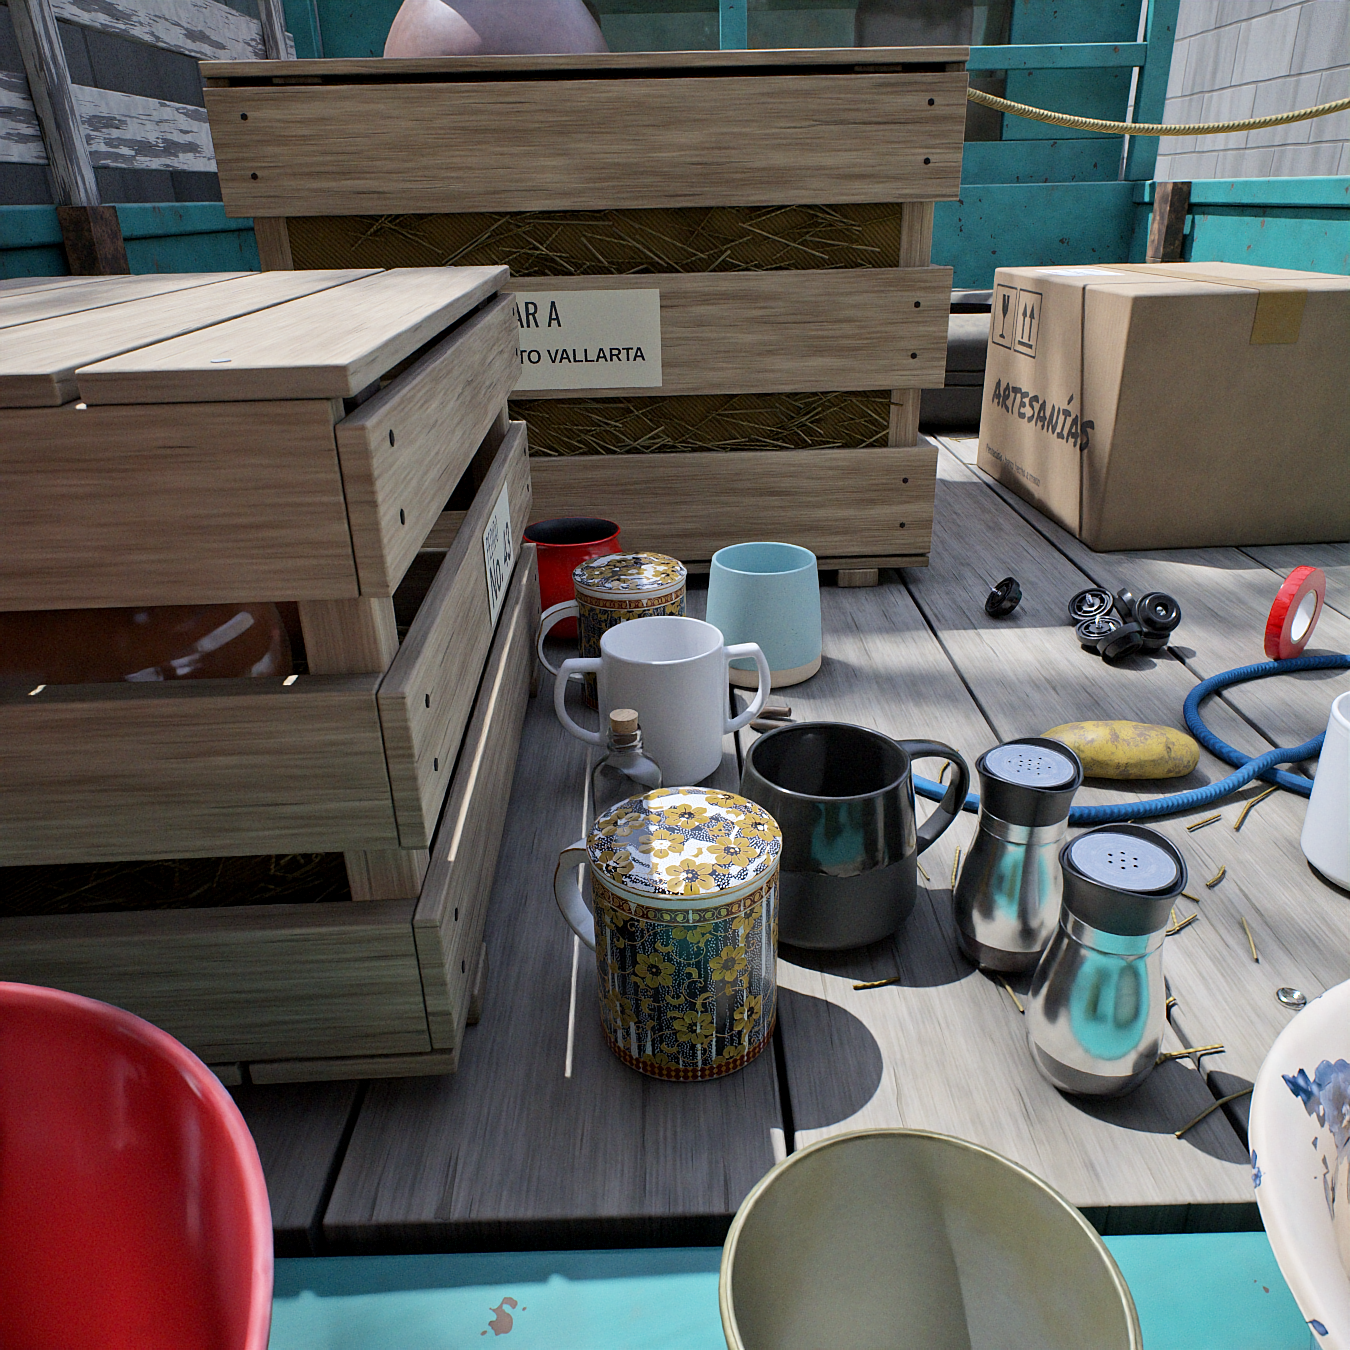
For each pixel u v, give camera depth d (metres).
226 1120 0.265
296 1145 0.443
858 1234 0.304
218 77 0.856
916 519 1.020
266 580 0.356
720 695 0.689
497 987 0.527
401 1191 0.420
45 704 0.371
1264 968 0.530
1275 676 0.839
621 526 1.014
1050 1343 0.281
